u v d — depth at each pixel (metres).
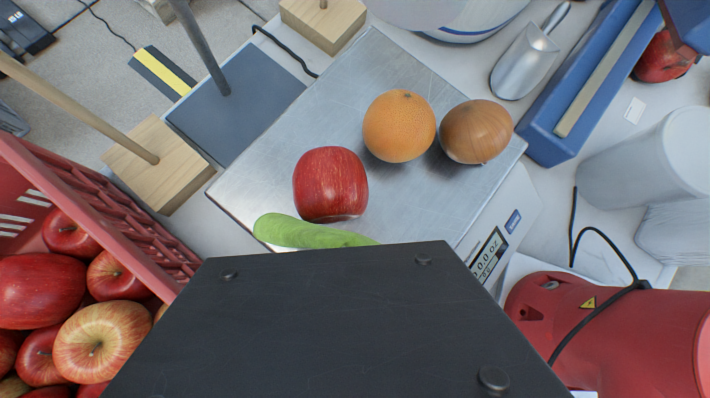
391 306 0.088
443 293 0.093
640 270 0.468
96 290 0.328
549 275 0.409
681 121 0.539
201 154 0.451
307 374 0.068
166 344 0.079
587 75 0.462
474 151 0.307
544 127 0.434
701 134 0.537
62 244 0.335
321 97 0.367
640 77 0.530
